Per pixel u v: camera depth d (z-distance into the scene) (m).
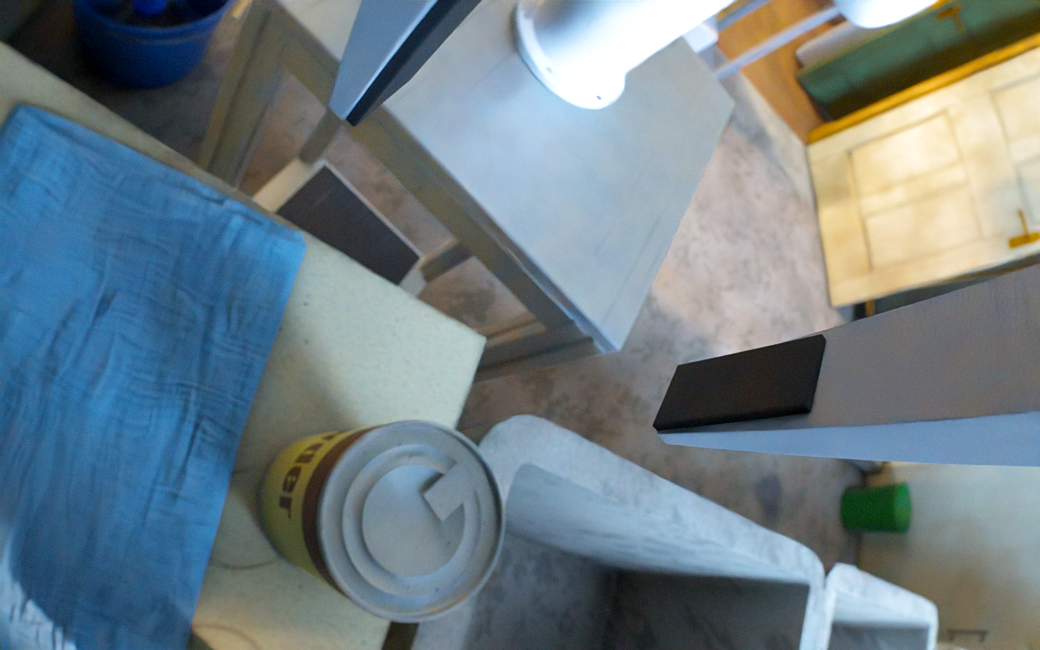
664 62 0.604
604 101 0.507
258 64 0.404
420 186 0.430
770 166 2.620
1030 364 0.060
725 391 0.100
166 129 1.088
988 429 0.062
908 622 0.896
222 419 0.285
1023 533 1.847
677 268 1.993
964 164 2.198
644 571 0.811
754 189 2.465
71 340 0.244
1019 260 2.388
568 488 0.475
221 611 0.265
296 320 0.330
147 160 0.286
